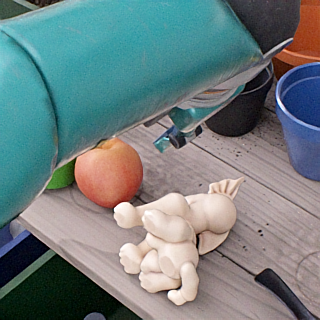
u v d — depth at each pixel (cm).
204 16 38.8
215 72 40.4
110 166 87.0
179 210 82.1
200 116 55.7
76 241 90.1
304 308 75.6
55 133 32.3
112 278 85.8
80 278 158.8
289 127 85.7
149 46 36.1
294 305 75.8
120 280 85.5
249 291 82.1
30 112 31.2
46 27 33.8
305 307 75.6
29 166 31.6
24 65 31.5
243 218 89.0
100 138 35.9
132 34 35.6
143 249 83.3
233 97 56.6
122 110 35.7
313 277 82.0
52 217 93.0
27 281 147.7
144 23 36.3
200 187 93.1
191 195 87.1
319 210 88.2
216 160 95.7
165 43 36.8
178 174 95.0
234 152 96.3
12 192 31.2
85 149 35.8
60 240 90.5
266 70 95.6
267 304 80.6
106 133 35.9
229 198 85.2
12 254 172.7
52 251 150.4
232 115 93.9
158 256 79.7
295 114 93.1
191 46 38.0
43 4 114.7
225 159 95.7
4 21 34.1
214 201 83.9
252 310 80.4
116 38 35.0
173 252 78.0
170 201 82.3
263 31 43.6
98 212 92.6
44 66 32.3
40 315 155.0
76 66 33.3
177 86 38.2
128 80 35.2
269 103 101.5
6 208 31.3
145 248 83.4
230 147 97.0
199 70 39.0
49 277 151.7
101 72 34.1
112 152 87.5
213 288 83.0
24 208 32.9
